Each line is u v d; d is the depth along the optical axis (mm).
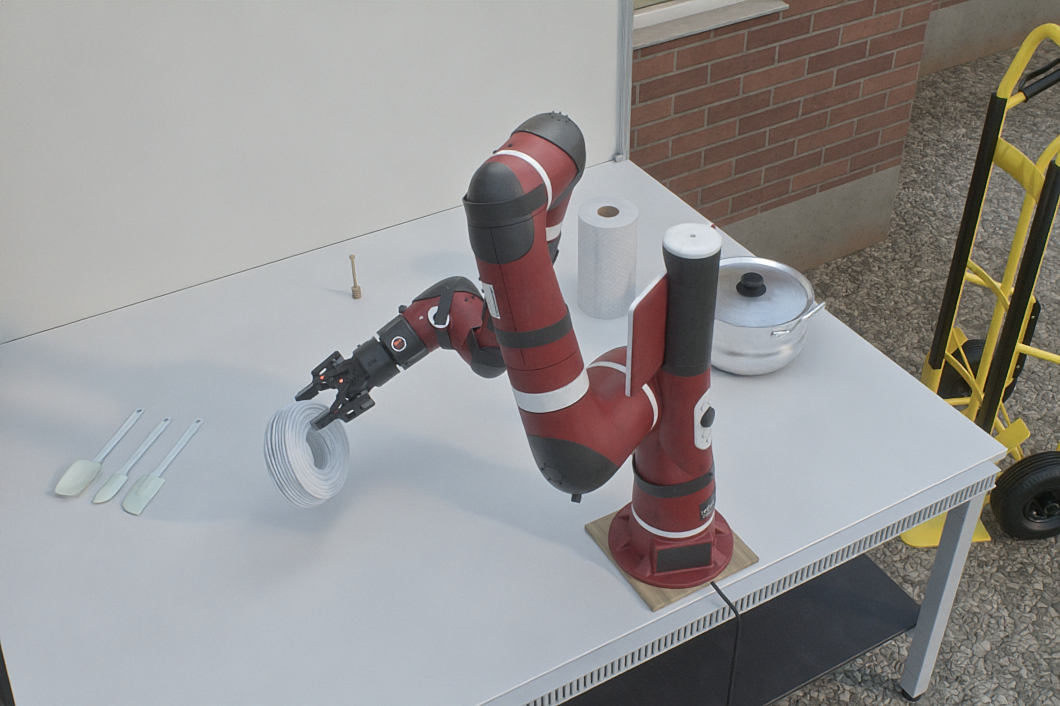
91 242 2450
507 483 2108
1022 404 3394
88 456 2188
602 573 1936
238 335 2477
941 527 3012
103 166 2376
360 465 2153
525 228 1479
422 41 2585
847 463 2130
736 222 3652
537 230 1491
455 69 2665
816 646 2447
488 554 1974
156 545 2007
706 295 1624
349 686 1770
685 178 3436
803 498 2063
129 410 2290
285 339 2462
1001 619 2783
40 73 2218
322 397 2309
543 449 1633
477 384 2331
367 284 2617
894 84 3685
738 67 3310
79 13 2195
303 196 2644
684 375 1704
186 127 2419
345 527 2031
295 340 2459
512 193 1469
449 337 1903
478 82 2714
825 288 3875
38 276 2432
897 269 3954
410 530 2022
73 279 2474
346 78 2541
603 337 2444
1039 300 3796
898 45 3599
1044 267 3945
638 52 3099
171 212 2504
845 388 2298
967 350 3201
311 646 1831
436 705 1740
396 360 1928
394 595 1908
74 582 1945
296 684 1775
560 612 1874
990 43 5246
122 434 2223
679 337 1665
